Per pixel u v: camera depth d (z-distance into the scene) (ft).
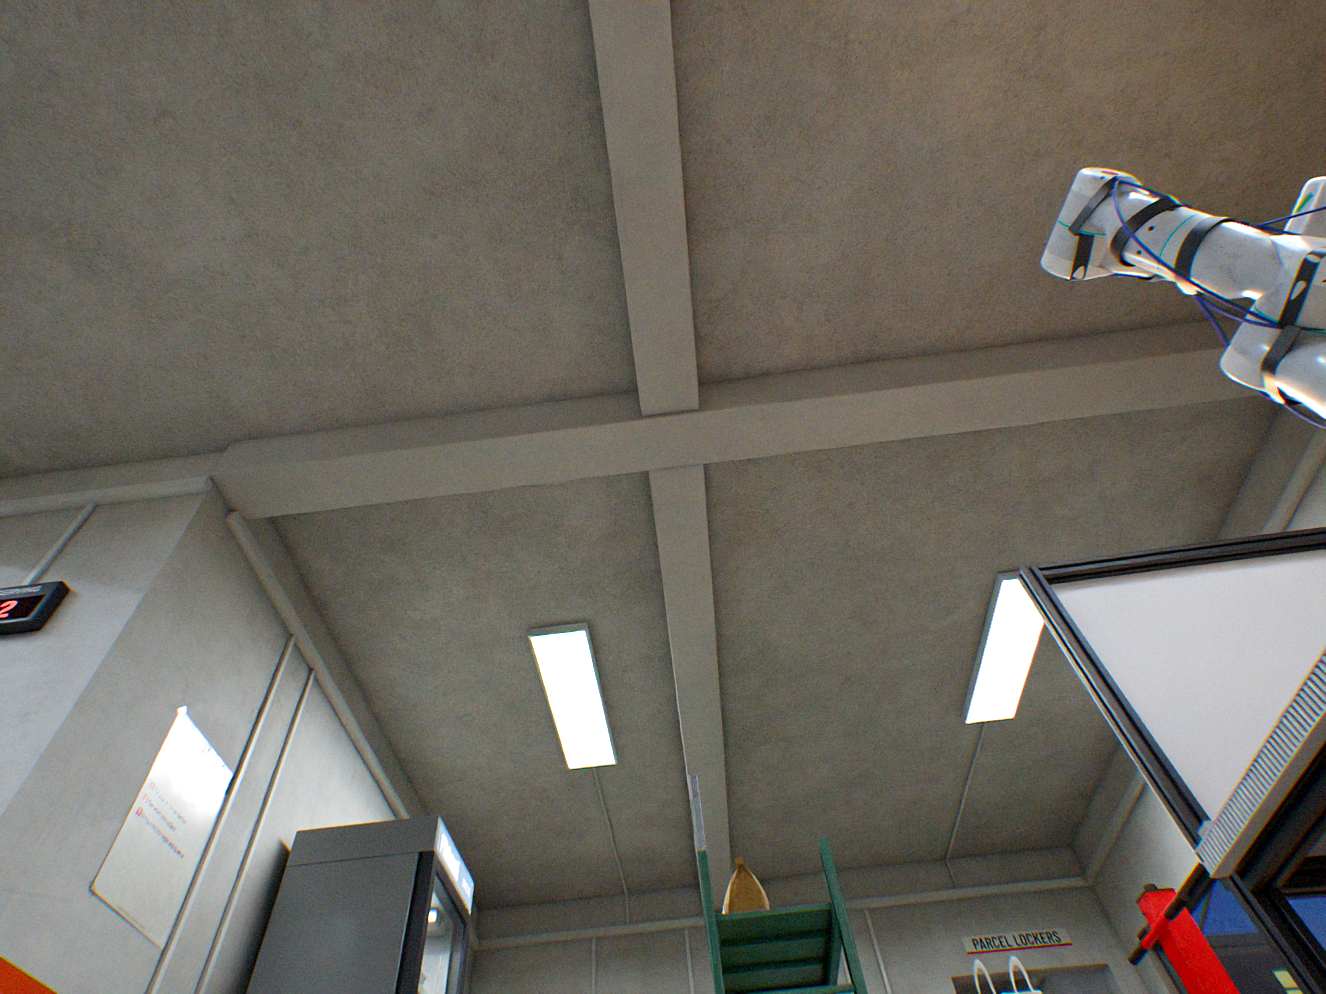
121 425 10.010
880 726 15.004
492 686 13.623
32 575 8.582
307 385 9.799
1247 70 8.149
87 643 7.705
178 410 9.919
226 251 8.709
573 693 13.645
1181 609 6.028
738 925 8.572
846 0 7.538
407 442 9.738
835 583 12.501
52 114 7.801
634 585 12.282
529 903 18.735
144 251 8.663
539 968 17.616
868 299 9.487
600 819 16.537
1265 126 8.503
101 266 8.742
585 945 17.890
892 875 18.338
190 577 9.027
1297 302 3.585
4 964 6.170
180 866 8.253
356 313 9.245
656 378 9.264
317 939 9.272
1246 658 5.620
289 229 8.597
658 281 8.518
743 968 9.270
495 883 18.029
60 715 7.005
